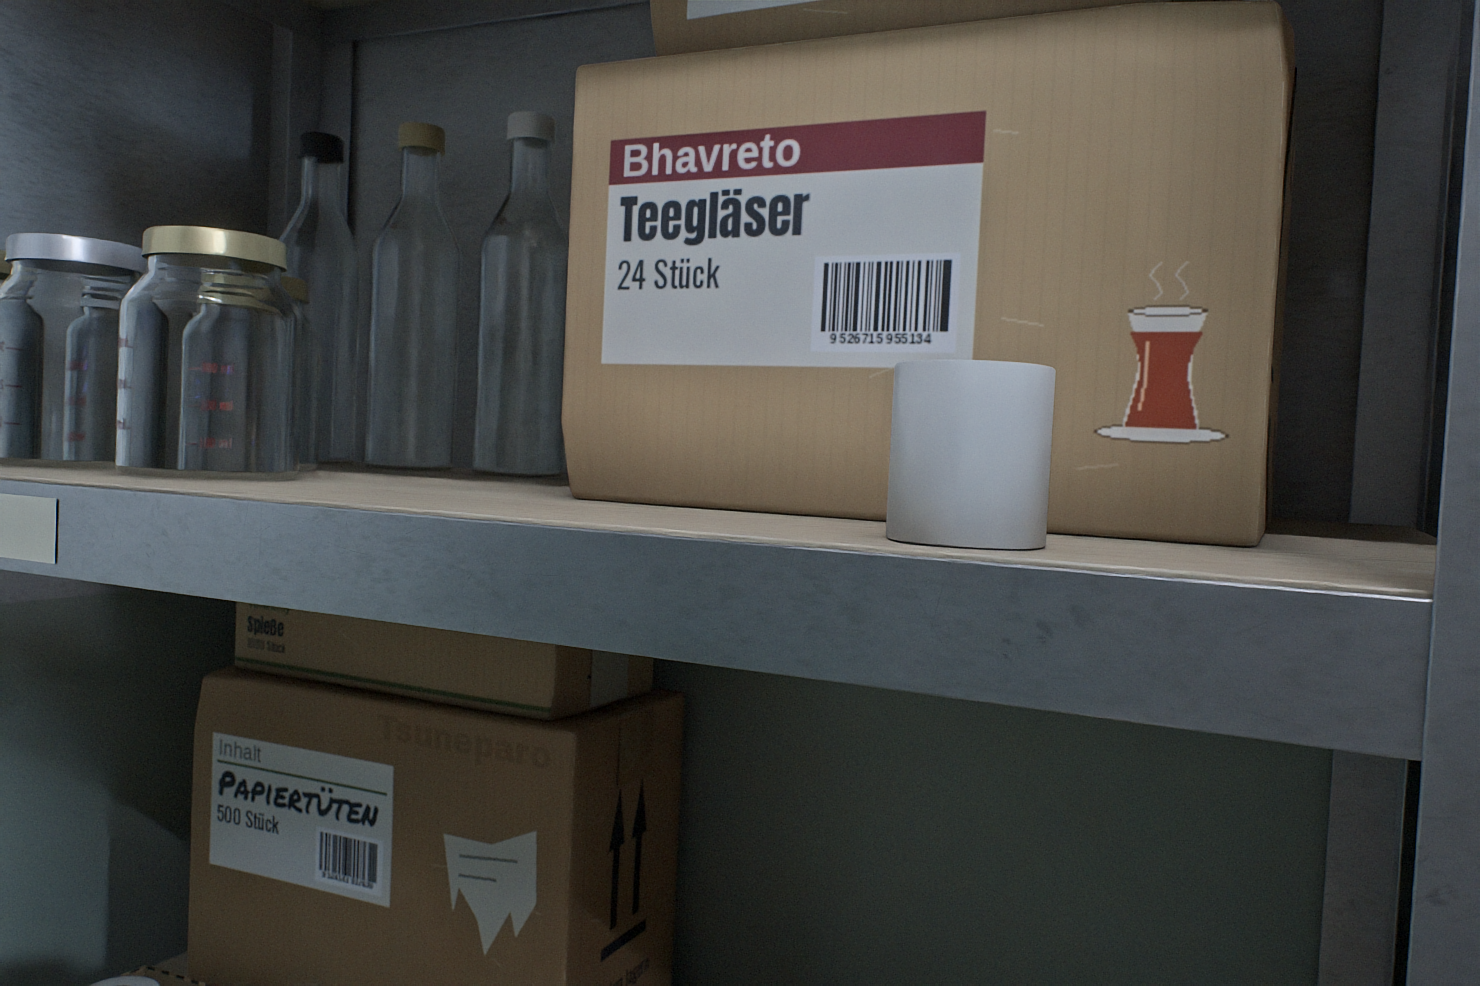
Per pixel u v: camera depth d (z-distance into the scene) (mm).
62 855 980
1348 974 739
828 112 491
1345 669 299
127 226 1000
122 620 1017
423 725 816
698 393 519
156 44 1014
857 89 486
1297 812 759
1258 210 422
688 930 949
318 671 876
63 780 976
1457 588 286
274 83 1127
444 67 1041
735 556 371
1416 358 718
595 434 542
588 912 796
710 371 516
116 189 988
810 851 903
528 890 783
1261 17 424
